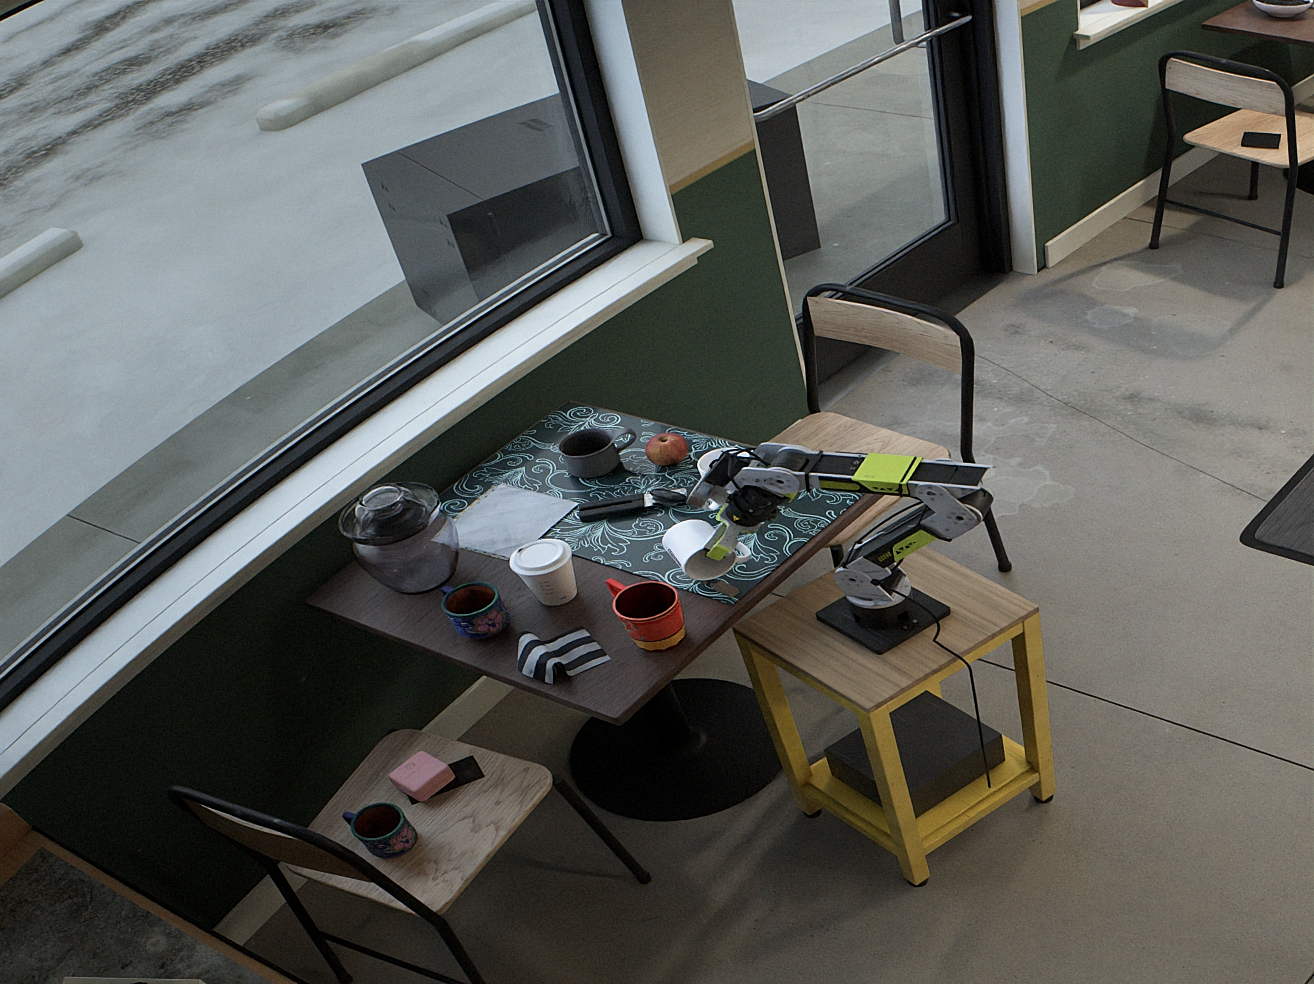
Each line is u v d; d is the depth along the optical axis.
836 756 2.951
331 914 3.045
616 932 3.016
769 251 3.258
